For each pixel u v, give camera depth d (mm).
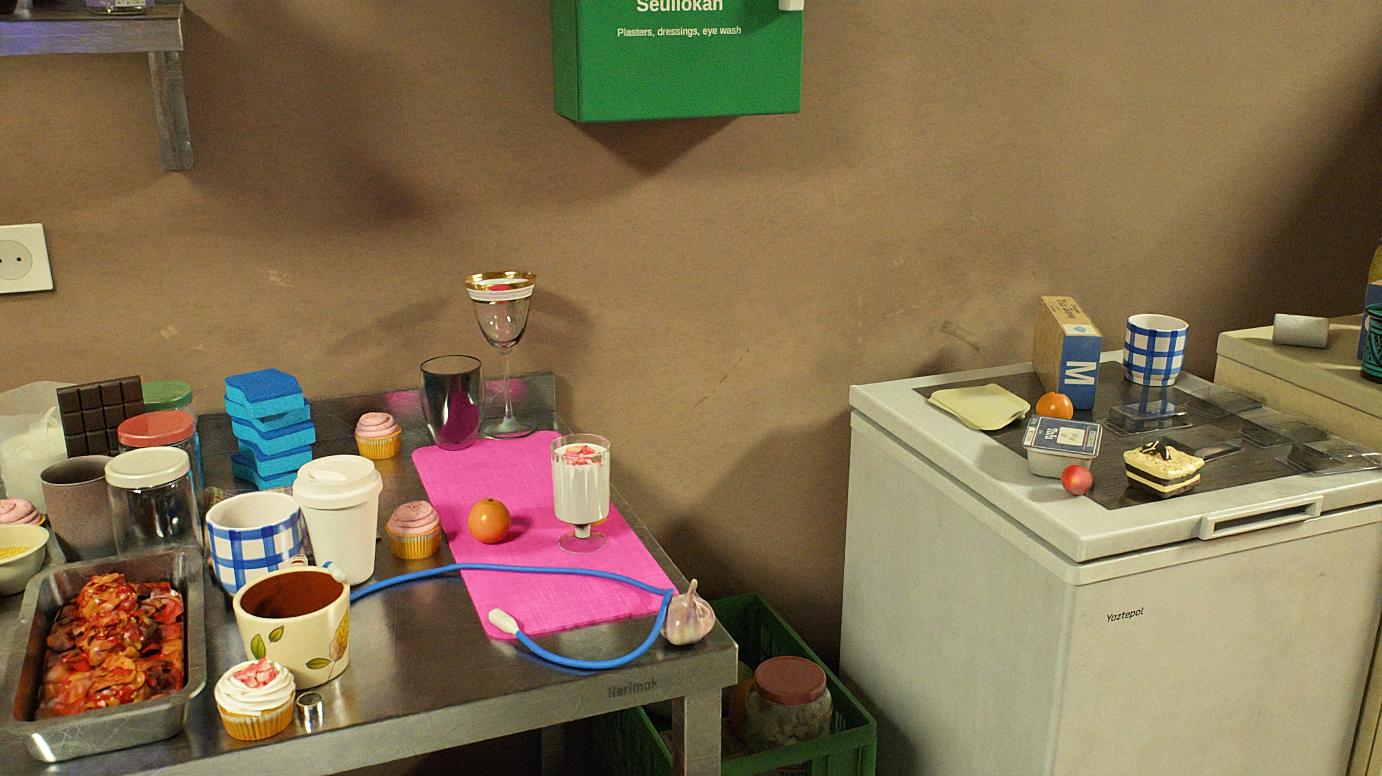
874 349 1998
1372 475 1598
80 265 1525
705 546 1999
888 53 1839
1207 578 1531
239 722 1026
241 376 1521
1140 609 1505
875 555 1909
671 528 1964
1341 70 2174
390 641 1187
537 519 1433
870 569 1931
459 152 1652
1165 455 1538
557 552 1355
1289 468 1616
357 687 1113
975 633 1661
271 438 1480
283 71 1539
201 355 1612
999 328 2078
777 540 2048
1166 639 1539
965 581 1669
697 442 1931
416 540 1336
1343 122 2214
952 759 1759
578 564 1328
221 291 1596
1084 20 1946
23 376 1541
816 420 2001
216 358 1621
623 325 1821
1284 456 1648
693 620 1166
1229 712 1631
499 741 1973
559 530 1406
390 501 1488
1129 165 2069
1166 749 1607
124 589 1190
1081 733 1537
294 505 1262
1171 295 2195
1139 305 2175
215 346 1615
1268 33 2088
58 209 1496
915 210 1943
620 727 1789
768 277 1885
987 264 2027
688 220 1806
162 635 1164
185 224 1554
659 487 1932
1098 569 1453
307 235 1613
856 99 1843
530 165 1693
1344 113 2208
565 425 1727
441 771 1951
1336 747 1744
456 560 1339
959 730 1731
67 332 1544
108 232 1525
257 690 1031
